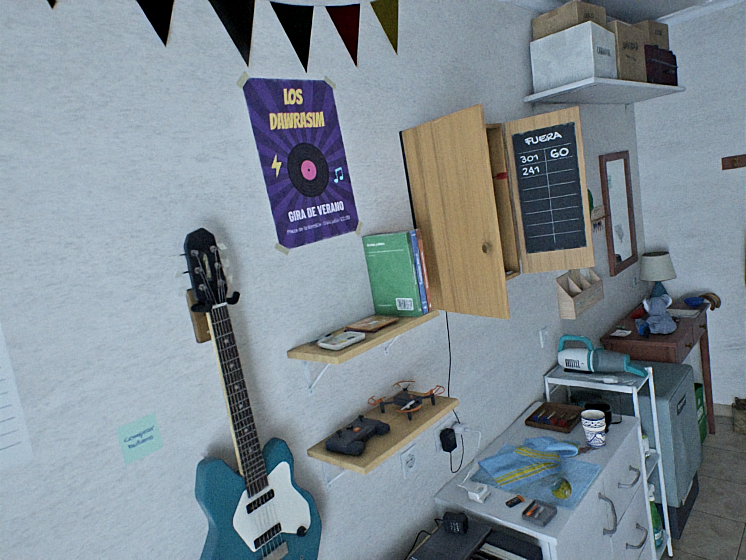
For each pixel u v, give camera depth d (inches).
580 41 82.82
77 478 37.45
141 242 40.90
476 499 65.14
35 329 35.68
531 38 91.38
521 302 87.48
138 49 41.11
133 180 40.56
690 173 128.36
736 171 122.43
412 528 65.02
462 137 55.85
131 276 40.30
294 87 52.36
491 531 59.73
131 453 40.09
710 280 130.93
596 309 112.50
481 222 56.43
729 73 119.25
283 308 50.87
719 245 127.95
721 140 122.91
